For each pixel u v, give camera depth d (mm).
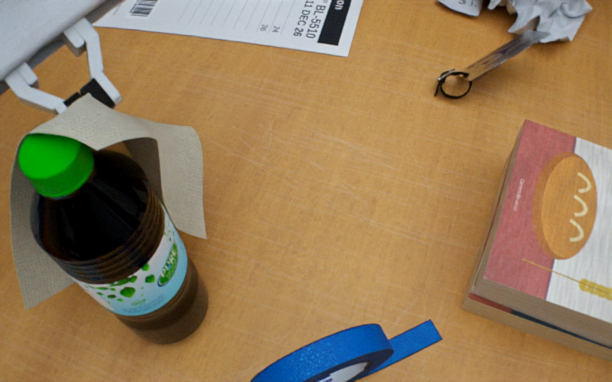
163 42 523
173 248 283
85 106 219
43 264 279
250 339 365
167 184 322
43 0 235
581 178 357
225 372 353
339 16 533
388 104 473
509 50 456
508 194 351
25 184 243
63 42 266
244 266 394
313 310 375
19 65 236
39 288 281
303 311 375
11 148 458
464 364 352
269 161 443
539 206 346
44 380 347
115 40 528
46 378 348
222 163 443
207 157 446
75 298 381
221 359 357
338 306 377
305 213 417
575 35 523
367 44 514
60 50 524
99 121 211
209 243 405
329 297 380
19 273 266
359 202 421
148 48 519
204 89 487
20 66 237
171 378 350
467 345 359
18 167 230
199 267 394
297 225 411
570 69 496
